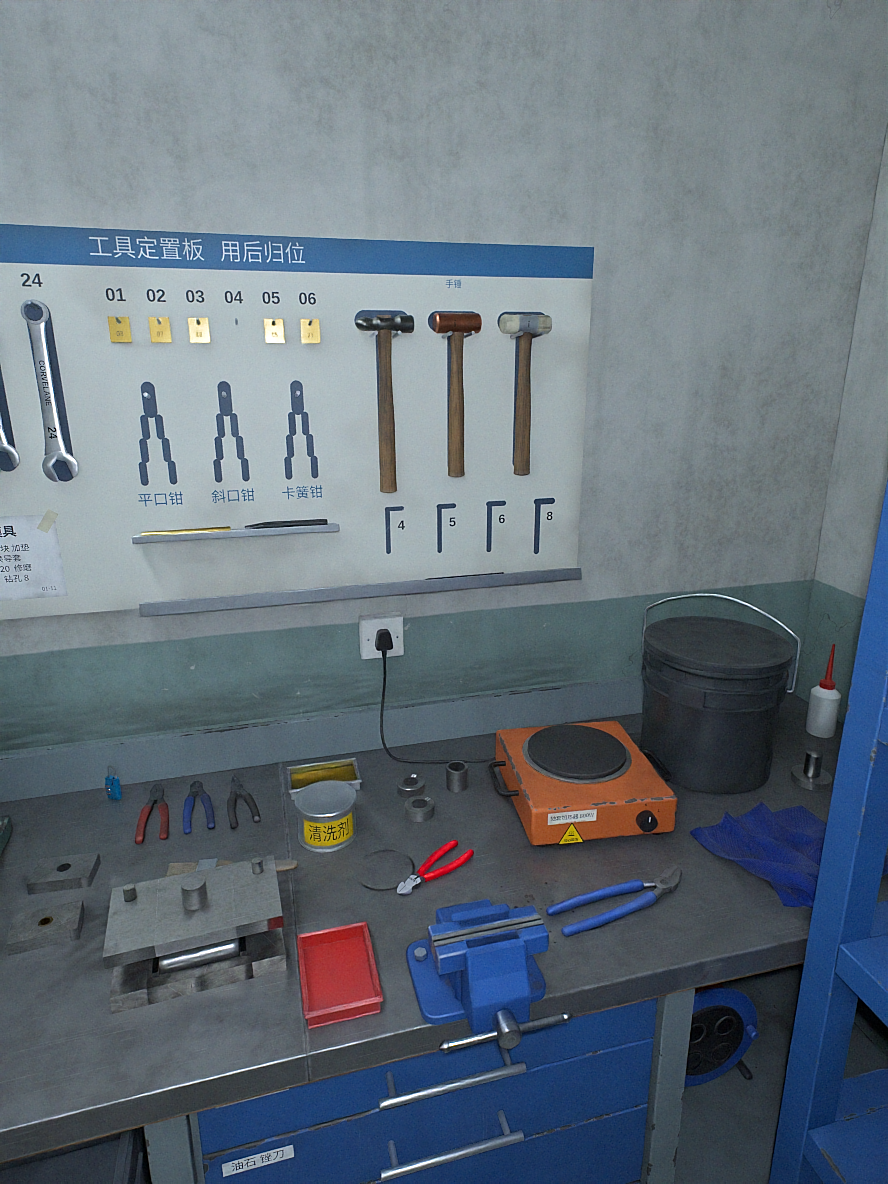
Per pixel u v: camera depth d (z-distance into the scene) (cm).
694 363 153.5
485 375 141.2
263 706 150.6
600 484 155.9
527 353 139.3
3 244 115.7
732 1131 147.2
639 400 152.7
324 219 127.8
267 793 142.3
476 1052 102.7
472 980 88.4
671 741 142.9
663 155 139.7
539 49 129.0
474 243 133.8
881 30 143.8
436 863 122.8
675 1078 115.1
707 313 151.1
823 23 140.5
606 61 132.4
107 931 96.6
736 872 120.8
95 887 118.0
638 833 127.4
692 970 103.4
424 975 99.3
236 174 122.5
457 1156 101.3
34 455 125.2
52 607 132.9
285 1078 90.2
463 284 135.3
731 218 146.7
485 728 163.3
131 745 143.5
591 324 145.4
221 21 116.2
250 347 129.0
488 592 156.4
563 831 124.8
